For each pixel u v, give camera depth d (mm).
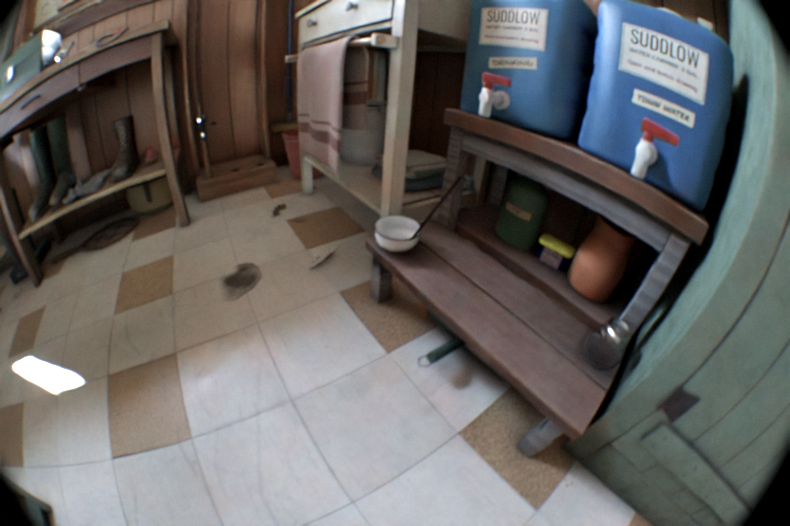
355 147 982
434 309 497
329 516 303
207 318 614
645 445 227
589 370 363
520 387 363
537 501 310
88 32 441
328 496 333
